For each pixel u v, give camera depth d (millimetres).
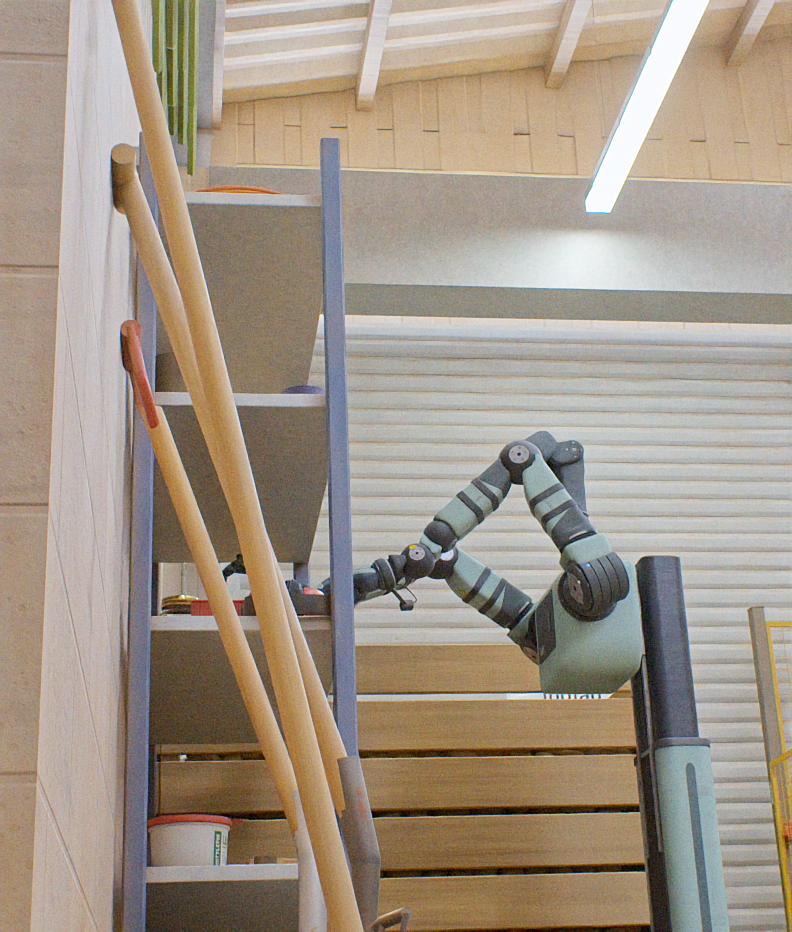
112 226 2219
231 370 3636
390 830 3656
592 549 3207
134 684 2595
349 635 2670
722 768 6212
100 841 2062
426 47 7143
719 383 6894
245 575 6282
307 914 2266
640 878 3687
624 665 3280
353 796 1914
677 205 6764
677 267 6651
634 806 3814
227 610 2416
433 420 6658
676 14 5397
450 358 6783
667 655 3318
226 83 6993
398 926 3579
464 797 3705
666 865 3185
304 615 2770
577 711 3815
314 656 2855
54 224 1313
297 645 1976
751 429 6826
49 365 1267
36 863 1151
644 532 6584
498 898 3630
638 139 6078
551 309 6713
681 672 3309
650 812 3289
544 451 3490
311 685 1960
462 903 3616
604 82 7449
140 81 1735
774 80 7577
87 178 1656
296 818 2315
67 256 1390
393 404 6664
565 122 7339
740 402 6872
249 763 3671
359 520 6441
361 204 6572
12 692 1168
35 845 1142
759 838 6129
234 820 2741
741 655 6407
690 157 7346
